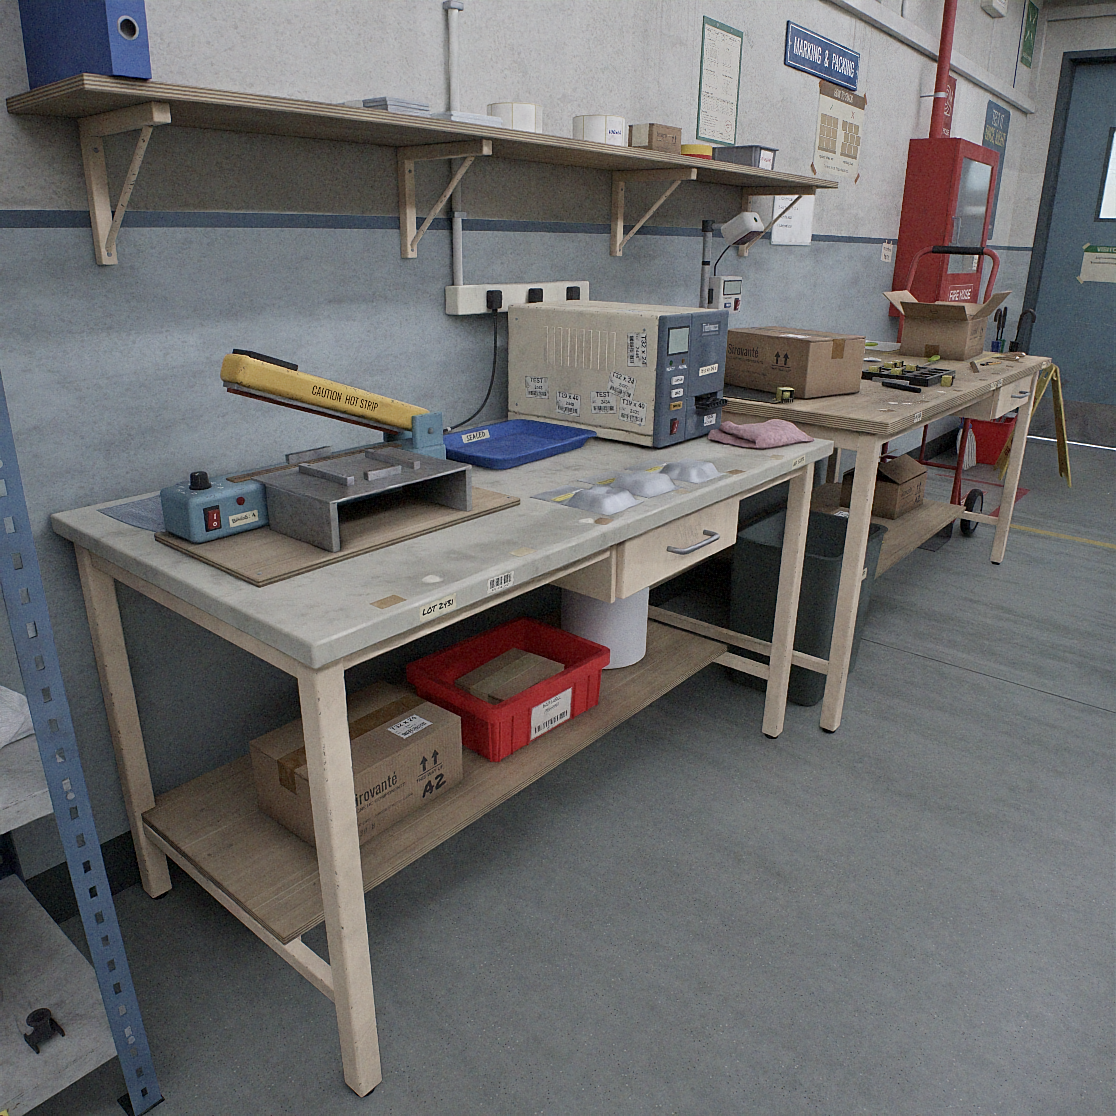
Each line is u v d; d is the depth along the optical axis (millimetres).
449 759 1571
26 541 896
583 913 1574
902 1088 1233
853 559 1998
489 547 1205
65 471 1352
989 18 4145
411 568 1125
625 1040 1315
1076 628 2777
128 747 1460
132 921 1528
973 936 1517
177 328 1438
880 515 3222
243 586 1060
